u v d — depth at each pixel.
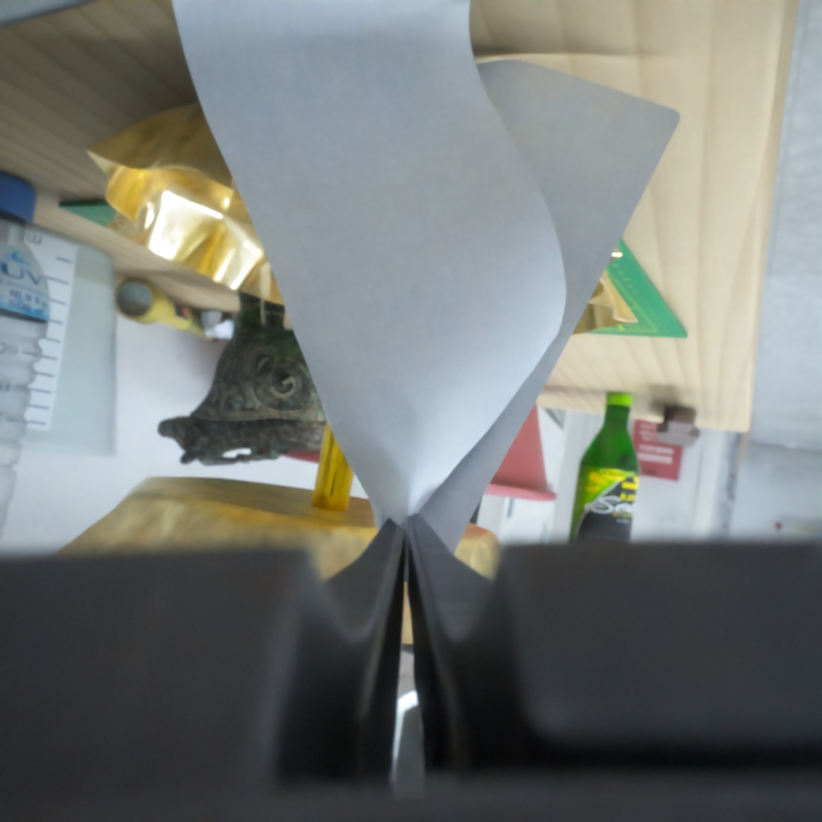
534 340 0.155
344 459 0.280
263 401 0.469
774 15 0.153
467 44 0.166
